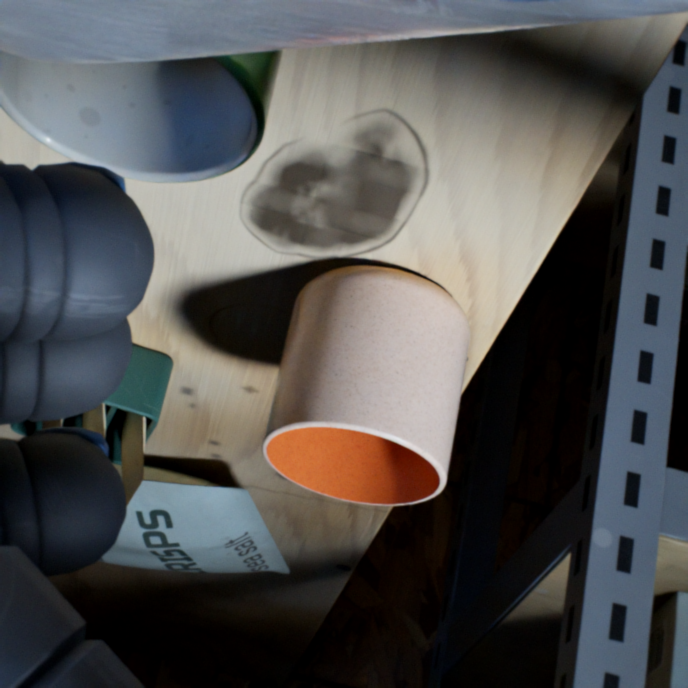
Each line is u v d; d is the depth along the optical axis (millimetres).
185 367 787
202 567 944
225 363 773
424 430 627
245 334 741
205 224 659
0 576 111
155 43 132
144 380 765
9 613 109
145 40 132
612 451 854
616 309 899
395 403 623
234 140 441
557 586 936
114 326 182
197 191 637
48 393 198
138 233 179
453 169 588
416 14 120
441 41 523
